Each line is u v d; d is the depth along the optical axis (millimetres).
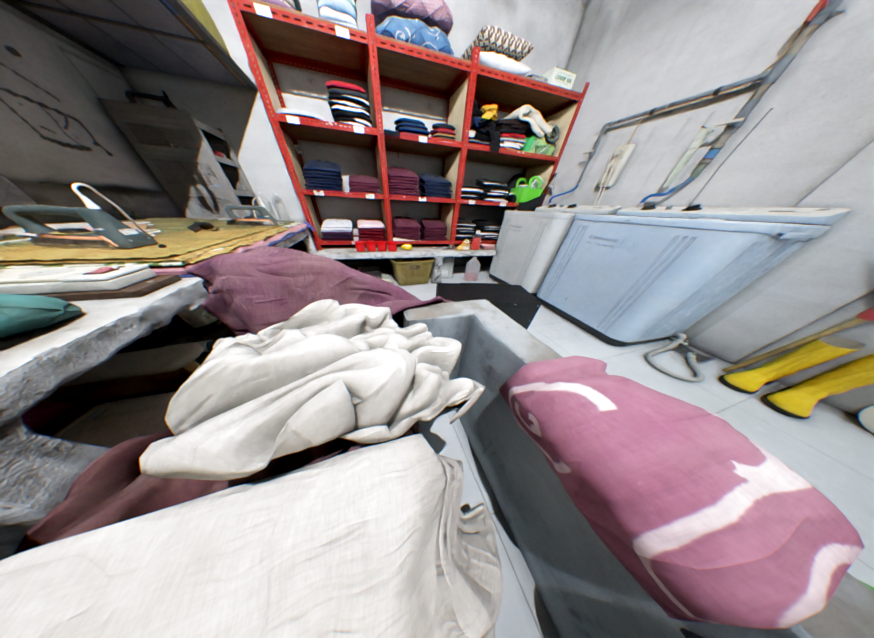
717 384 956
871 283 755
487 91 1492
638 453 178
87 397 480
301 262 422
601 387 243
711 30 996
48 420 406
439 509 204
